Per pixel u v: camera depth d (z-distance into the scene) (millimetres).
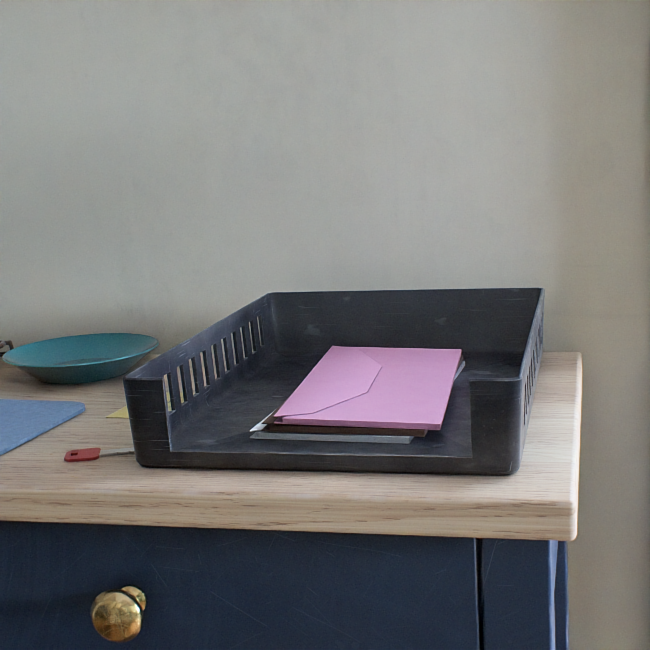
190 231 1032
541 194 946
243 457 668
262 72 985
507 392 618
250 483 647
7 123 1056
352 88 968
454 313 947
